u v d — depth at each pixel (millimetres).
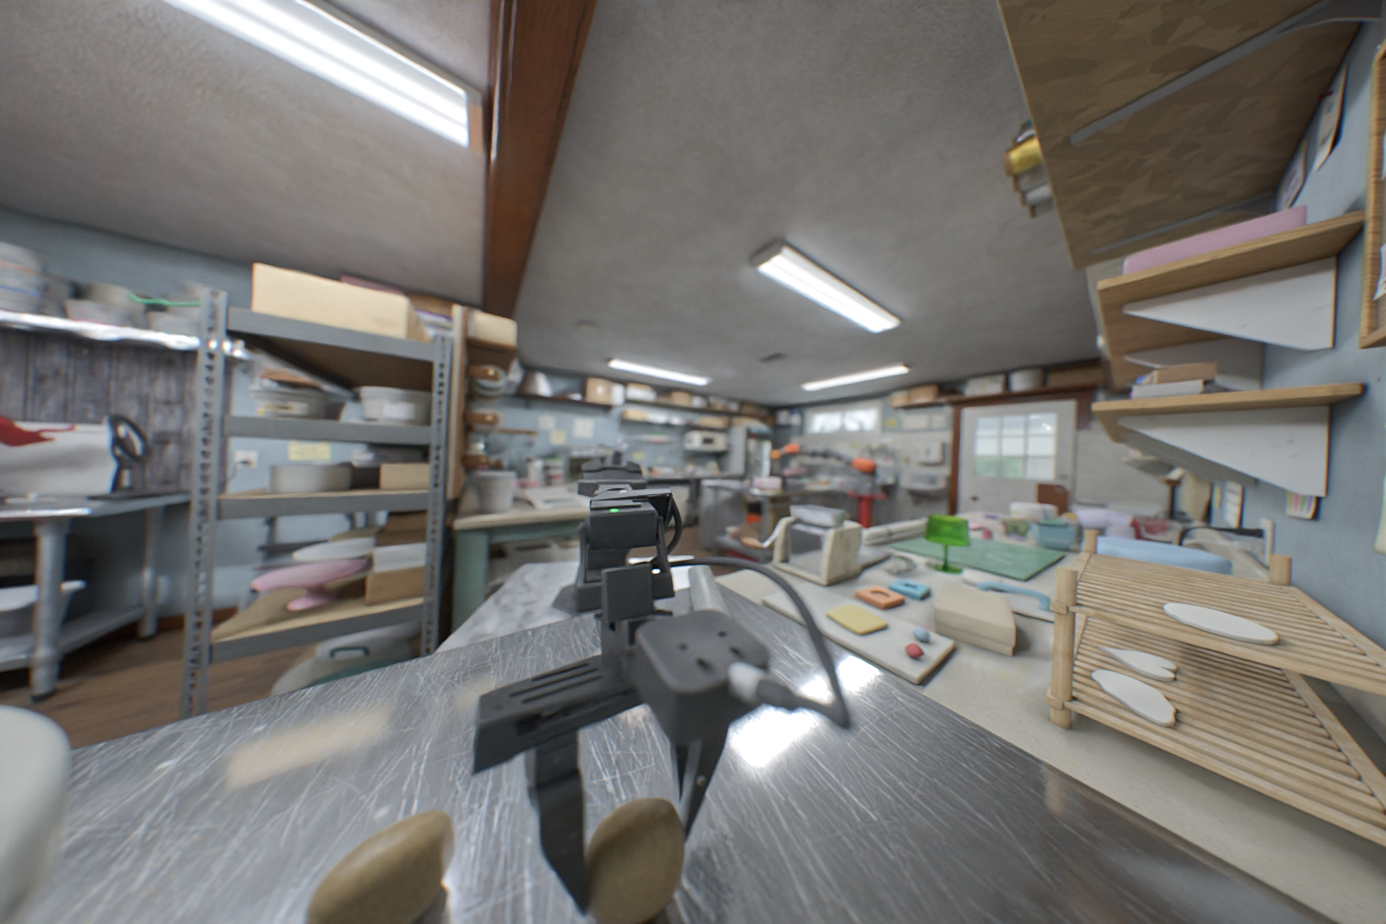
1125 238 844
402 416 1015
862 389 4190
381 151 1023
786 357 2948
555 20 599
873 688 308
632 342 2692
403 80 789
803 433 5421
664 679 111
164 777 207
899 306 1937
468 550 1107
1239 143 592
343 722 253
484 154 1023
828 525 693
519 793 204
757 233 1345
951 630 466
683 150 990
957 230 1294
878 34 708
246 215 1328
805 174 1061
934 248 1407
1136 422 596
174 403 1564
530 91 718
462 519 1093
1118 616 290
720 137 947
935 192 1116
